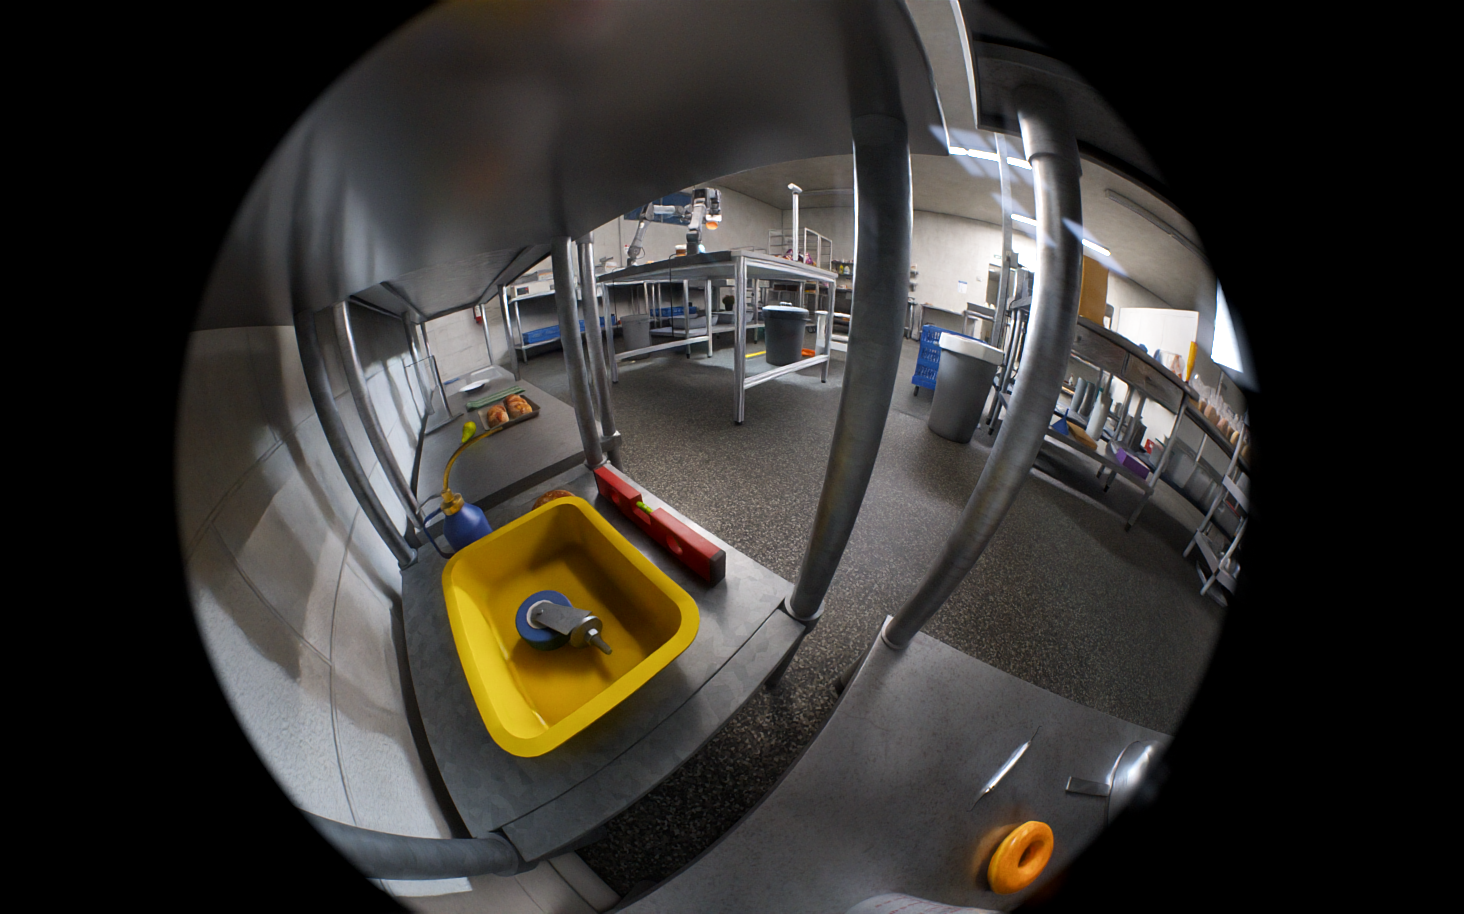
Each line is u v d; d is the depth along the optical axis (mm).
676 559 408
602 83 61
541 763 162
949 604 572
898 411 1674
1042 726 122
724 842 131
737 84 72
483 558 325
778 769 334
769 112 98
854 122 90
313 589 113
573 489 549
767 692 470
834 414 1601
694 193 1166
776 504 962
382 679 161
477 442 861
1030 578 555
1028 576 564
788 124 110
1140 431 588
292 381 131
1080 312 509
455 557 299
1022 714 156
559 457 754
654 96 80
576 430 896
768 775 325
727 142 143
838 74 51
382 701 133
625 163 168
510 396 1109
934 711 218
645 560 320
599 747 190
